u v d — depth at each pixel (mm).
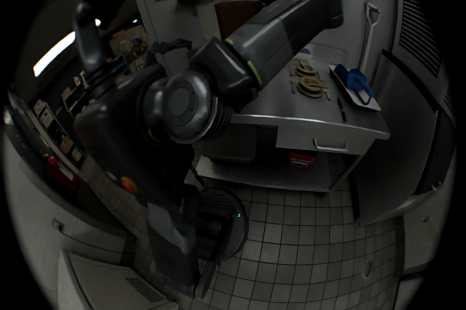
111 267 552
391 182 375
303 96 486
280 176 986
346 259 594
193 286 370
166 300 588
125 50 3579
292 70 621
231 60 142
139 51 4284
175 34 829
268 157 1107
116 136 138
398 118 329
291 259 775
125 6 1641
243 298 658
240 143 1053
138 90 166
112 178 269
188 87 152
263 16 140
